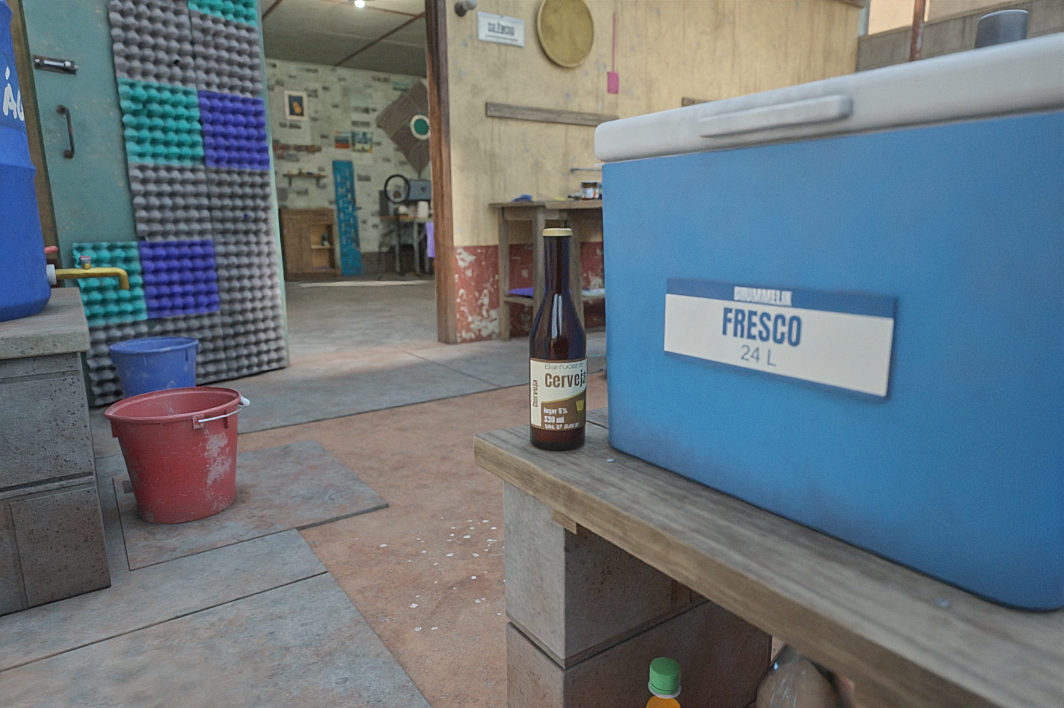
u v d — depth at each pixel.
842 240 0.453
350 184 8.549
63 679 1.005
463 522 1.535
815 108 0.438
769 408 0.523
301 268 8.145
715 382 0.564
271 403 2.542
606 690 0.756
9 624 1.145
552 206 2.928
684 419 0.600
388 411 2.447
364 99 8.515
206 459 1.511
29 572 1.179
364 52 7.587
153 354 2.241
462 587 1.262
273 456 1.950
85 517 1.215
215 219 2.758
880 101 0.419
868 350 0.445
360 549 1.413
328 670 1.019
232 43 2.731
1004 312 0.380
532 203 3.339
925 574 0.445
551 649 0.722
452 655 1.064
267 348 3.032
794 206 0.479
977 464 0.404
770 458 0.529
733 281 0.533
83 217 2.393
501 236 3.685
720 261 0.540
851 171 0.440
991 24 1.053
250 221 2.890
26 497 1.159
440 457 1.962
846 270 0.454
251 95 2.855
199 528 1.492
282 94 7.952
